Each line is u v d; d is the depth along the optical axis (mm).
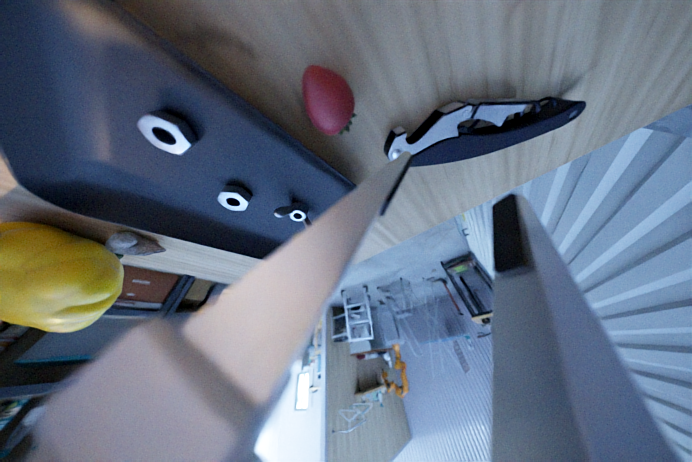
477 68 79
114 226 123
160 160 90
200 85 68
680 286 271
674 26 76
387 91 81
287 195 118
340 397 2639
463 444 2976
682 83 96
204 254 163
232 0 56
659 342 371
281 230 146
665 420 520
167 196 107
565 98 94
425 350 3997
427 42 70
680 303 281
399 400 3688
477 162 120
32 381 1062
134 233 131
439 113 90
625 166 243
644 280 307
